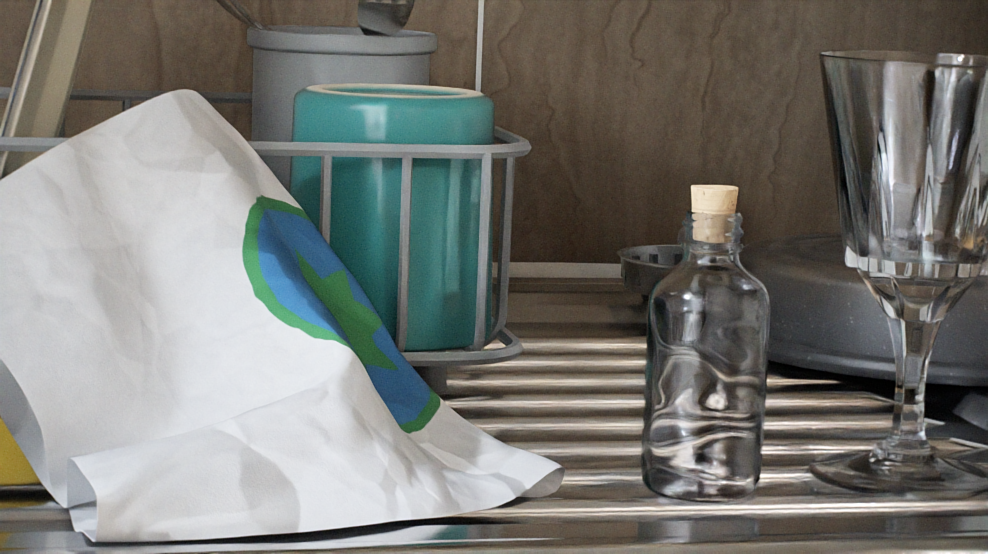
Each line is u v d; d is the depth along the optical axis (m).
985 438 0.875
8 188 0.722
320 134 0.862
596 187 1.223
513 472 0.743
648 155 1.226
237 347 0.731
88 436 0.708
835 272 0.964
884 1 1.240
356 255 0.859
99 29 1.157
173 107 0.775
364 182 0.855
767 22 1.229
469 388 0.933
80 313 0.715
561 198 1.220
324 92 0.866
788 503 0.753
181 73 1.169
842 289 0.956
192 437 0.676
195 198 0.756
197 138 0.770
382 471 0.698
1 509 0.702
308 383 0.721
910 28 1.246
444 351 0.910
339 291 0.786
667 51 1.220
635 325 1.100
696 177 1.234
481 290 0.857
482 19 1.197
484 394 0.903
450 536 0.679
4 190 0.721
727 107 1.231
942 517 0.724
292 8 1.176
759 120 1.236
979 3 1.252
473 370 0.972
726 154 1.235
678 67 1.222
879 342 0.948
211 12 1.167
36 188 0.725
